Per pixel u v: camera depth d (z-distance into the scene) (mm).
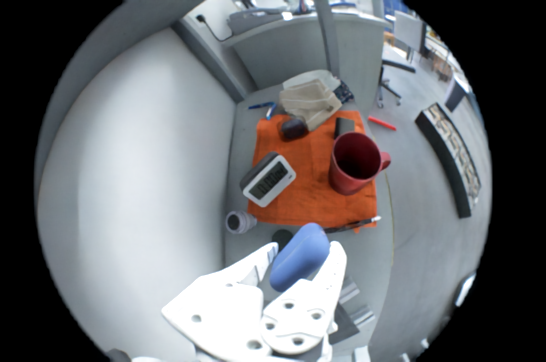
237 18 187
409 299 241
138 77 108
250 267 73
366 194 208
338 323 126
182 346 94
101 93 52
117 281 69
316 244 72
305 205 255
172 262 176
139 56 86
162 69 151
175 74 188
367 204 203
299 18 171
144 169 155
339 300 150
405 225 454
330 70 276
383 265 154
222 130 369
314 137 283
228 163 388
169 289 149
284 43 294
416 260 334
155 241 157
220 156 354
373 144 144
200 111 281
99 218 74
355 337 106
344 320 124
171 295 147
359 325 107
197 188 268
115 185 105
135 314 65
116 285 65
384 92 657
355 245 194
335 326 120
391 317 257
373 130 674
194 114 262
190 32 143
